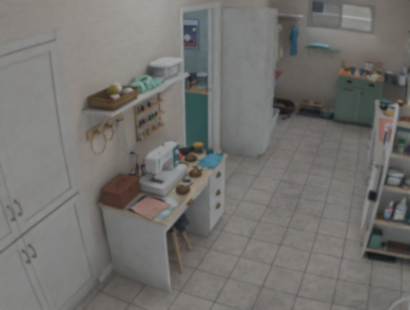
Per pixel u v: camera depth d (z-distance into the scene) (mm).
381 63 5962
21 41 1851
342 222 3795
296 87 6921
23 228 2105
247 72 4649
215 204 3568
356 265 3188
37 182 2186
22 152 2030
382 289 2881
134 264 2959
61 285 2525
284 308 2781
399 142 2756
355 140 5706
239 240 3573
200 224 3568
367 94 5924
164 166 3130
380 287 2908
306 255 3352
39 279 2283
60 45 2150
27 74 1952
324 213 3954
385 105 4285
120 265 3046
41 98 2098
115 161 2983
